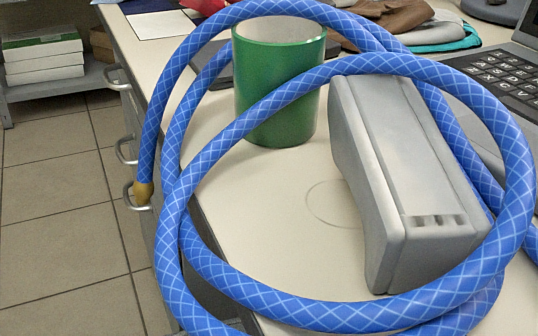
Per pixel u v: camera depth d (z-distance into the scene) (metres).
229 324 0.611
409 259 0.258
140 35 0.667
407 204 0.261
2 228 1.443
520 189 0.249
